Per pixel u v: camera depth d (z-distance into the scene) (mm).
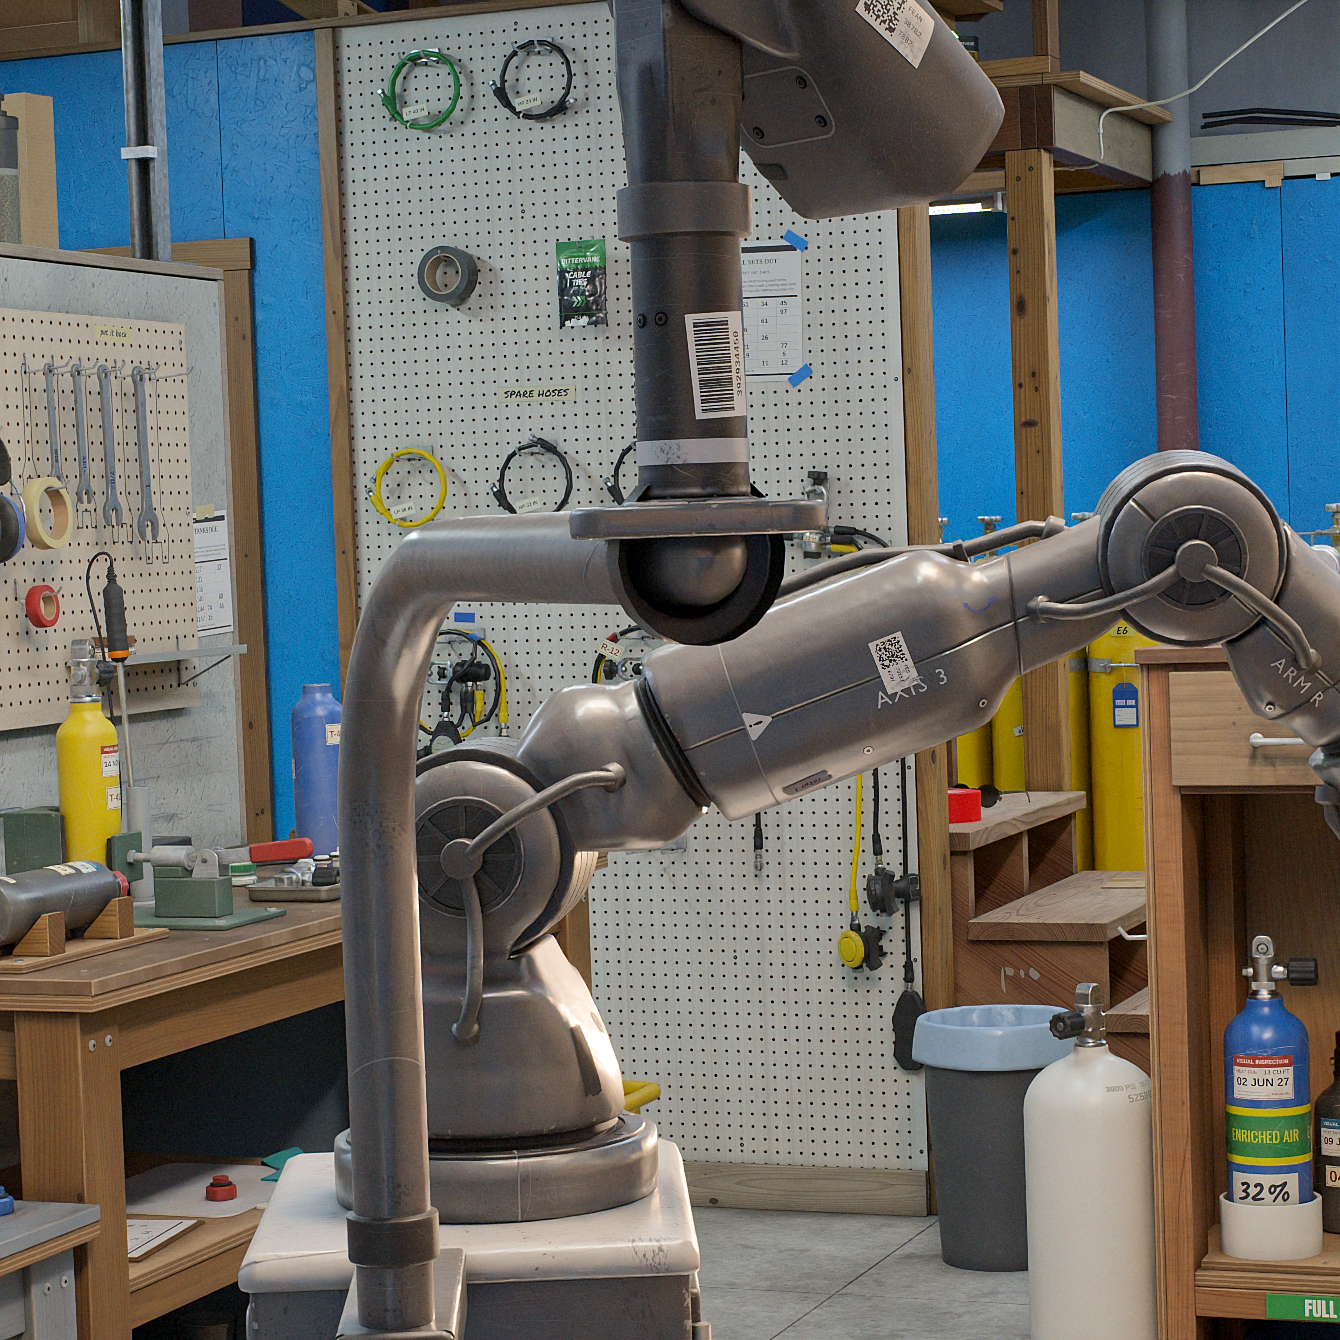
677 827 1292
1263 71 8390
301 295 6916
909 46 835
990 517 8348
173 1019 4051
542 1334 1226
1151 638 1262
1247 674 1263
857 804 6458
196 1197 4418
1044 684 7433
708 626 844
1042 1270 4399
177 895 4335
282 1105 4797
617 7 828
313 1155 1414
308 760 4880
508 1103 1271
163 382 5198
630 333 6652
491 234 6753
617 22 828
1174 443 8227
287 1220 1281
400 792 1095
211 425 5389
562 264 6629
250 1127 4818
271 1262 1220
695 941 6674
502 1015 1270
